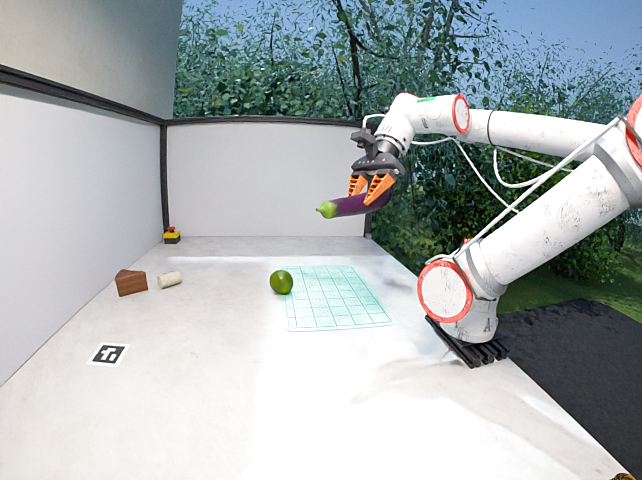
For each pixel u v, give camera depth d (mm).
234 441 349
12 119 341
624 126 195
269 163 1376
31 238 442
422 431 371
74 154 584
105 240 792
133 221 1008
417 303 812
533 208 331
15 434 238
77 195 621
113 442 296
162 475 268
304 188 1441
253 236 1473
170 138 1253
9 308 365
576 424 310
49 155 481
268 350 581
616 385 1151
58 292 538
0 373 312
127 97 907
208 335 613
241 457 322
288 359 556
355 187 562
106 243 799
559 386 1296
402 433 371
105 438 297
